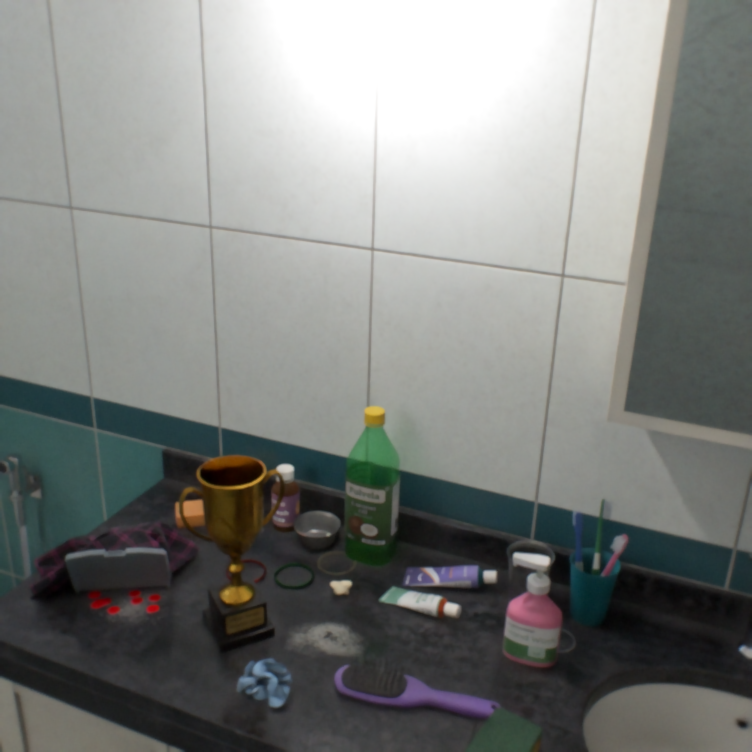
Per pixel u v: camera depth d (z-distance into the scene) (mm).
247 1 1261
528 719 1109
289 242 1376
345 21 1212
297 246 1372
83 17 1384
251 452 1563
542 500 1354
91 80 1421
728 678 1196
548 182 1176
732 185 954
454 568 1362
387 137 1247
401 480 1450
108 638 1228
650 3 1050
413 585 1359
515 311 1261
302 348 1438
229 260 1435
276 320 1439
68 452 1764
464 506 1417
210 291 1474
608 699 1205
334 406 1453
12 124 1521
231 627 1206
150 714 1137
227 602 1210
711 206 971
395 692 1121
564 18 1095
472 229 1244
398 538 1477
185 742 1126
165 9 1320
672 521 1277
